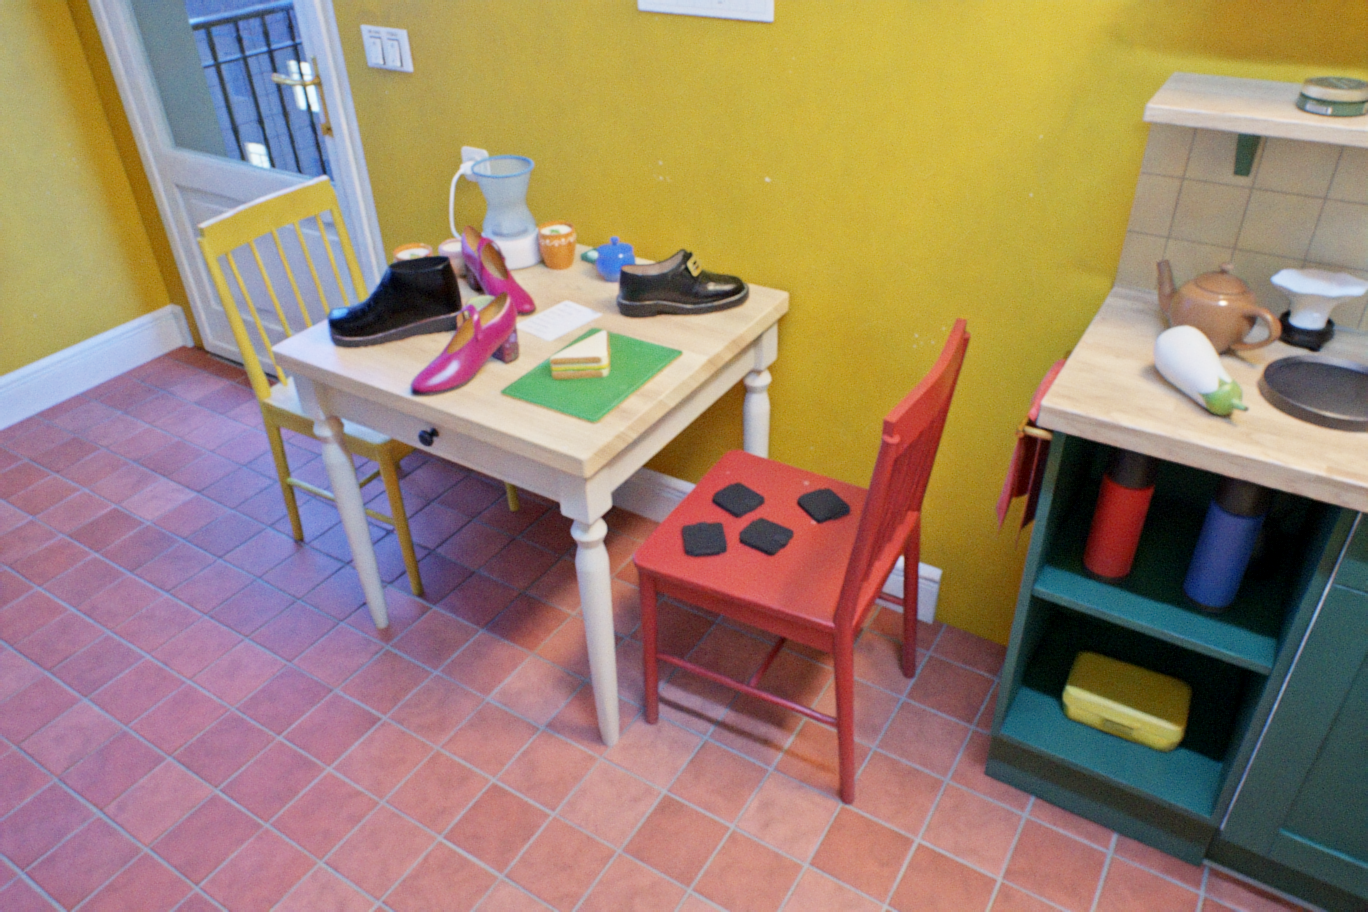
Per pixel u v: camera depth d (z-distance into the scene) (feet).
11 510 9.297
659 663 7.429
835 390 7.165
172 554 8.678
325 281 9.930
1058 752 5.976
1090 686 6.078
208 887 6.014
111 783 6.676
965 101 5.677
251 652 7.656
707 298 6.635
